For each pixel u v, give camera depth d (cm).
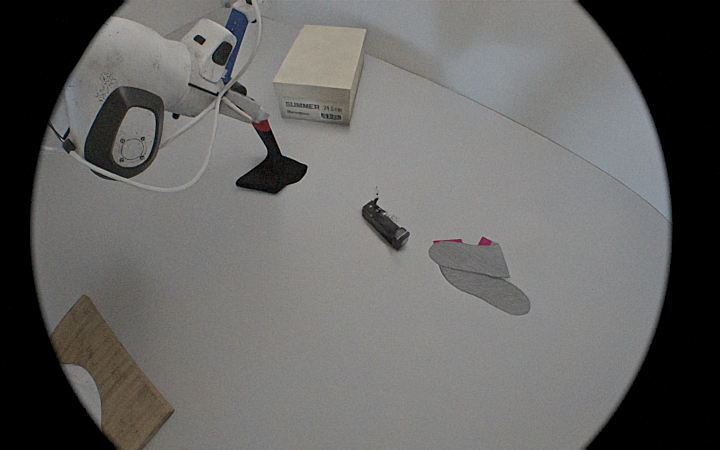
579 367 43.0
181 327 45.4
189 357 43.1
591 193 61.3
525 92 65.1
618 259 53.1
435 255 52.5
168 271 50.1
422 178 61.8
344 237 54.3
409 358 44.1
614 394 40.1
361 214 56.9
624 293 49.4
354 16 78.3
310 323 46.5
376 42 80.8
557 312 47.8
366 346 44.9
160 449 36.1
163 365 42.3
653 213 59.3
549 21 50.3
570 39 50.1
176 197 58.1
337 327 46.2
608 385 41.1
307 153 64.6
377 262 52.0
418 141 67.2
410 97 75.4
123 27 22.5
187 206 57.0
